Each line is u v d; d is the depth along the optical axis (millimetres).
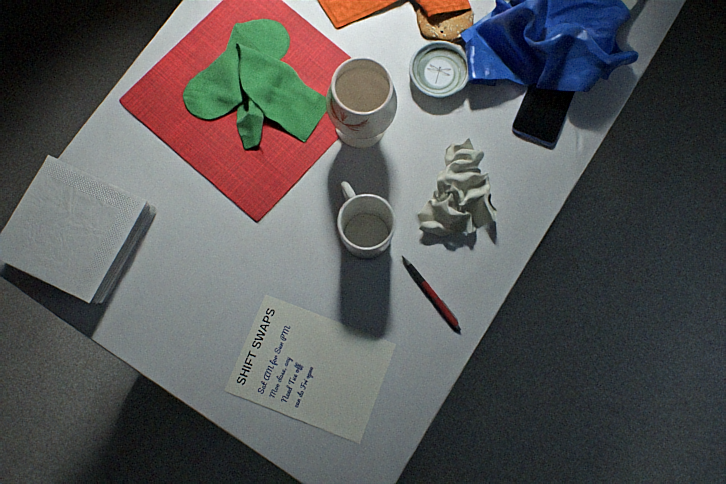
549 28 960
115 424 1566
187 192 937
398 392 881
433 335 898
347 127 847
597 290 1650
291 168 944
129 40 1780
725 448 1571
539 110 961
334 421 871
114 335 893
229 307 903
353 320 901
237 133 955
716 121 1752
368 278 914
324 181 943
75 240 870
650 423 1582
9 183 1690
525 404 1588
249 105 937
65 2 1802
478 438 1570
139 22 1791
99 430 1563
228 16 994
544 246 1672
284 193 936
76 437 1559
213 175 940
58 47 1773
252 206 931
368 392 879
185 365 885
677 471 1559
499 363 1608
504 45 973
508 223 933
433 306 906
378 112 817
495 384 1597
